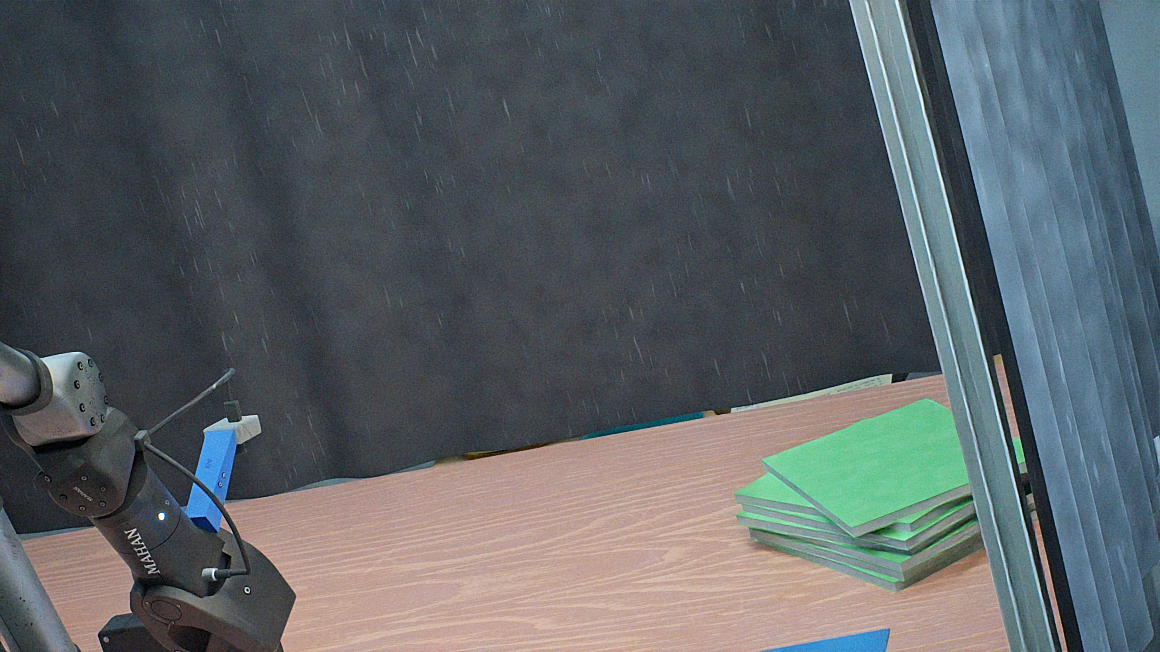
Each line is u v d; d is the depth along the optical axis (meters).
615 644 2.407
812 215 2.829
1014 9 2.113
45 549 3.089
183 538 2.303
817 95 2.790
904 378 2.937
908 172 1.774
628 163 2.856
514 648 2.459
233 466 3.056
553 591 2.562
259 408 3.023
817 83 2.785
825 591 2.390
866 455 2.488
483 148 2.868
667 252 2.876
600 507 2.737
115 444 2.237
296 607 2.703
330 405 3.010
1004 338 1.811
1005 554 1.854
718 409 2.917
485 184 2.882
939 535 2.357
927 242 1.788
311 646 2.595
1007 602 1.858
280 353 3.010
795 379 2.885
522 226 2.890
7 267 3.037
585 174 2.866
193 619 2.324
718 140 2.815
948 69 1.810
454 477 2.942
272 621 2.354
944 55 1.806
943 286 1.801
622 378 2.932
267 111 2.908
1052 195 2.143
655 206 2.862
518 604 2.555
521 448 3.203
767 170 2.815
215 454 2.364
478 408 2.980
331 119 2.904
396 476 2.998
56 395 2.161
